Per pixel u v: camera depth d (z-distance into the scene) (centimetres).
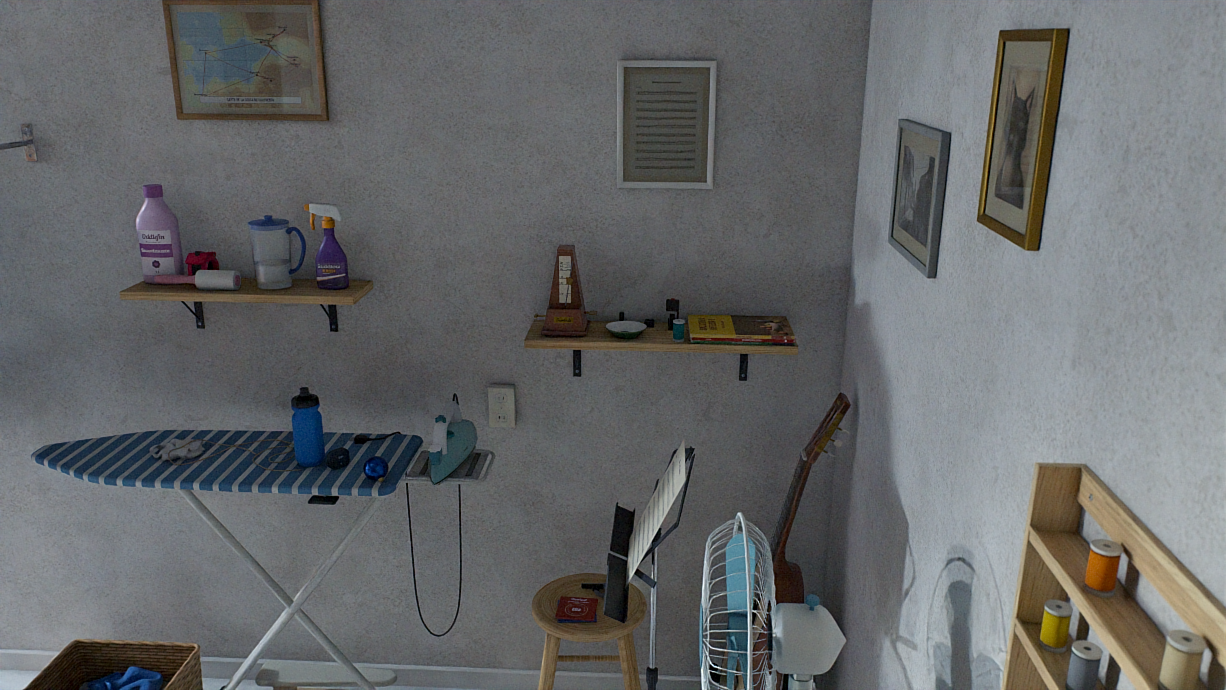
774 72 249.0
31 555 303.5
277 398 283.3
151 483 246.2
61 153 265.0
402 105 256.4
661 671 304.1
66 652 293.9
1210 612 86.4
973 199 159.1
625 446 282.0
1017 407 137.2
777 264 263.8
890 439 212.5
